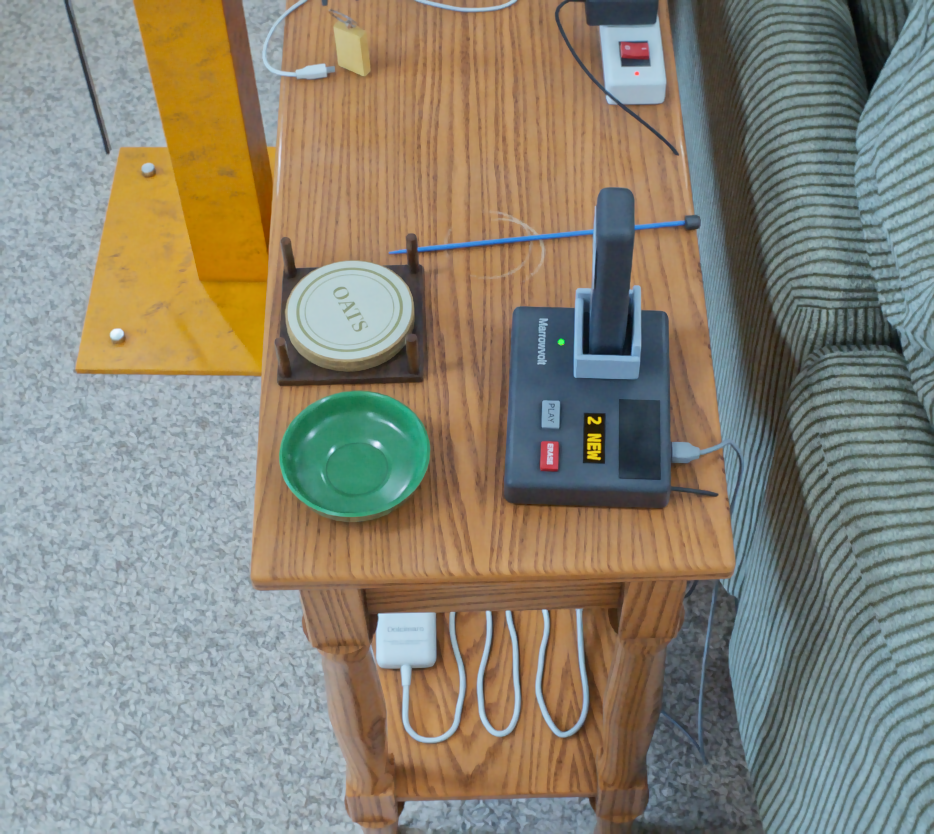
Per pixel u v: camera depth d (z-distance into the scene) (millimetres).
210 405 2191
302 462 1275
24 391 2210
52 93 2503
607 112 1475
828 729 1393
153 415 2185
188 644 2007
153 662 1995
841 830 1413
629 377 1281
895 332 1438
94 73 2523
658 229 1402
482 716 1760
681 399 1310
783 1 1590
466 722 1762
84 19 2588
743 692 1717
